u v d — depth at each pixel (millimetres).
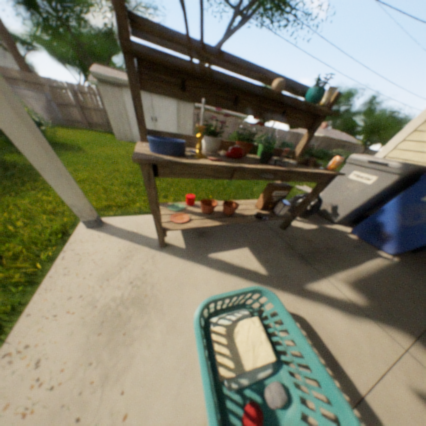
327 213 1934
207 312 678
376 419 535
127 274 870
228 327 647
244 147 928
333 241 1531
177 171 639
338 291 997
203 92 771
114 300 740
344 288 1026
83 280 801
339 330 781
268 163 884
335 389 435
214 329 635
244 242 1294
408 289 1111
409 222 1283
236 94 823
